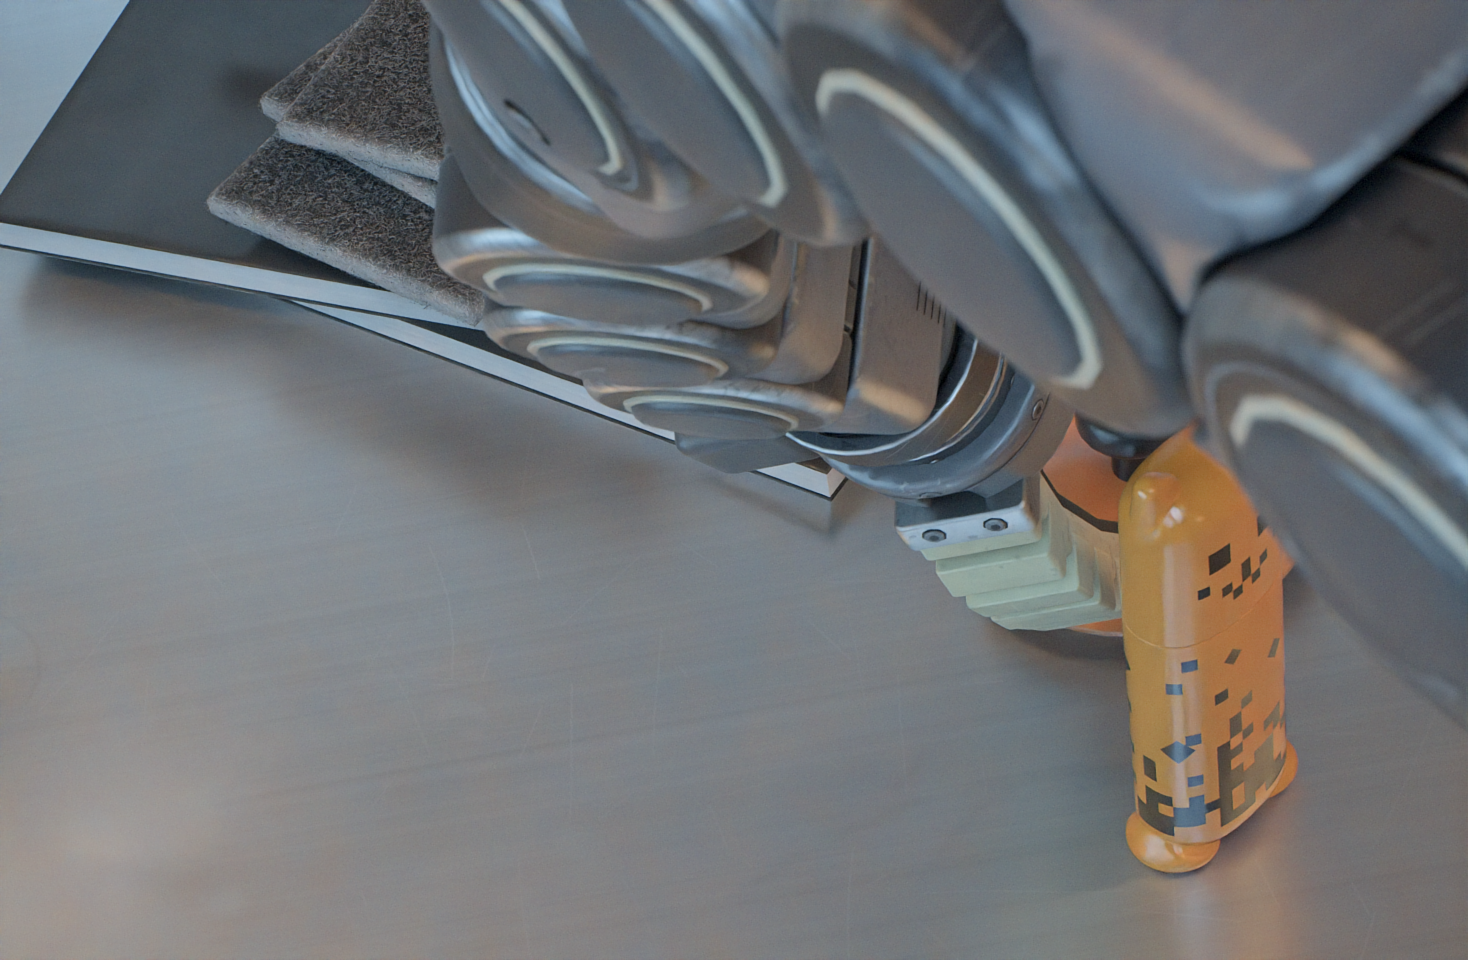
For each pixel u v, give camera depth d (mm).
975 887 837
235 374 962
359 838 868
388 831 868
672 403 663
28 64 1045
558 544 913
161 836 876
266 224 946
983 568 783
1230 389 323
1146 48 322
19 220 979
